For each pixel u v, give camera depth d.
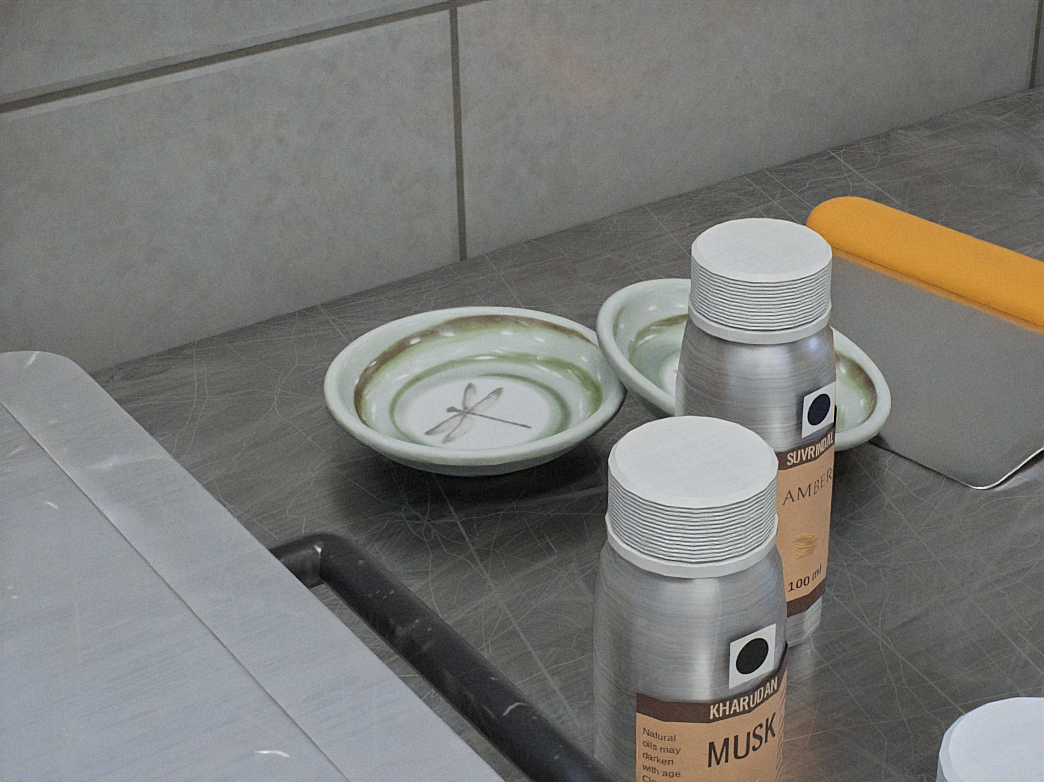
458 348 0.674
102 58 0.647
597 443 0.644
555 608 0.567
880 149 0.845
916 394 0.659
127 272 0.685
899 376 0.669
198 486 0.327
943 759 0.336
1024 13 0.881
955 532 0.596
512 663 0.545
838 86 0.836
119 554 0.306
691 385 0.513
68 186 0.659
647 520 0.410
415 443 0.629
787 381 0.503
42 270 0.667
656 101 0.784
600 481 0.624
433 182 0.741
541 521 0.605
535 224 0.776
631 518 0.413
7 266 0.659
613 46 0.761
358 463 0.636
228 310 0.714
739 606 0.417
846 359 0.657
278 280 0.721
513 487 0.622
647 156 0.794
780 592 0.429
